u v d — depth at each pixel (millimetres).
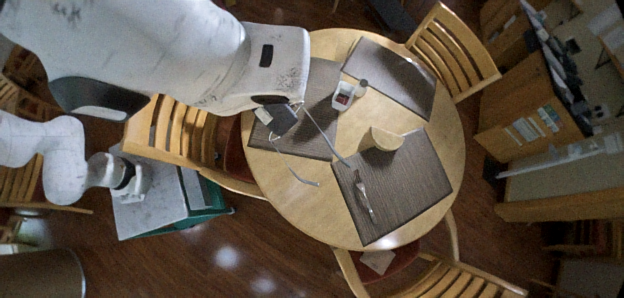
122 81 80
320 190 583
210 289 1026
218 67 115
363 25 1866
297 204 565
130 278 959
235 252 1123
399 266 744
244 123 630
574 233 908
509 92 1206
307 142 626
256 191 632
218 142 1338
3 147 123
